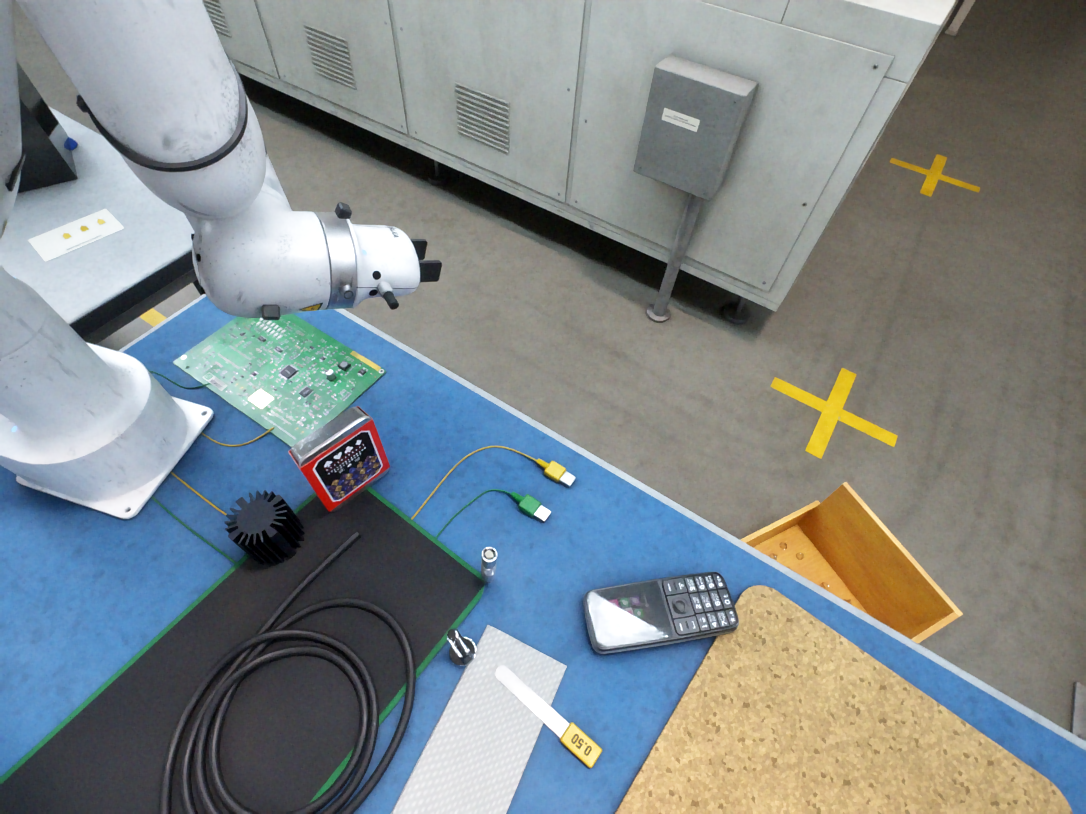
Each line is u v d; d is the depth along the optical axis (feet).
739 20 4.077
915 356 6.163
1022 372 6.092
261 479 1.741
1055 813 1.313
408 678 1.408
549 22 4.894
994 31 11.541
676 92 4.414
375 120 7.039
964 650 4.373
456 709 1.394
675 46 4.445
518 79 5.462
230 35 7.496
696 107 4.406
